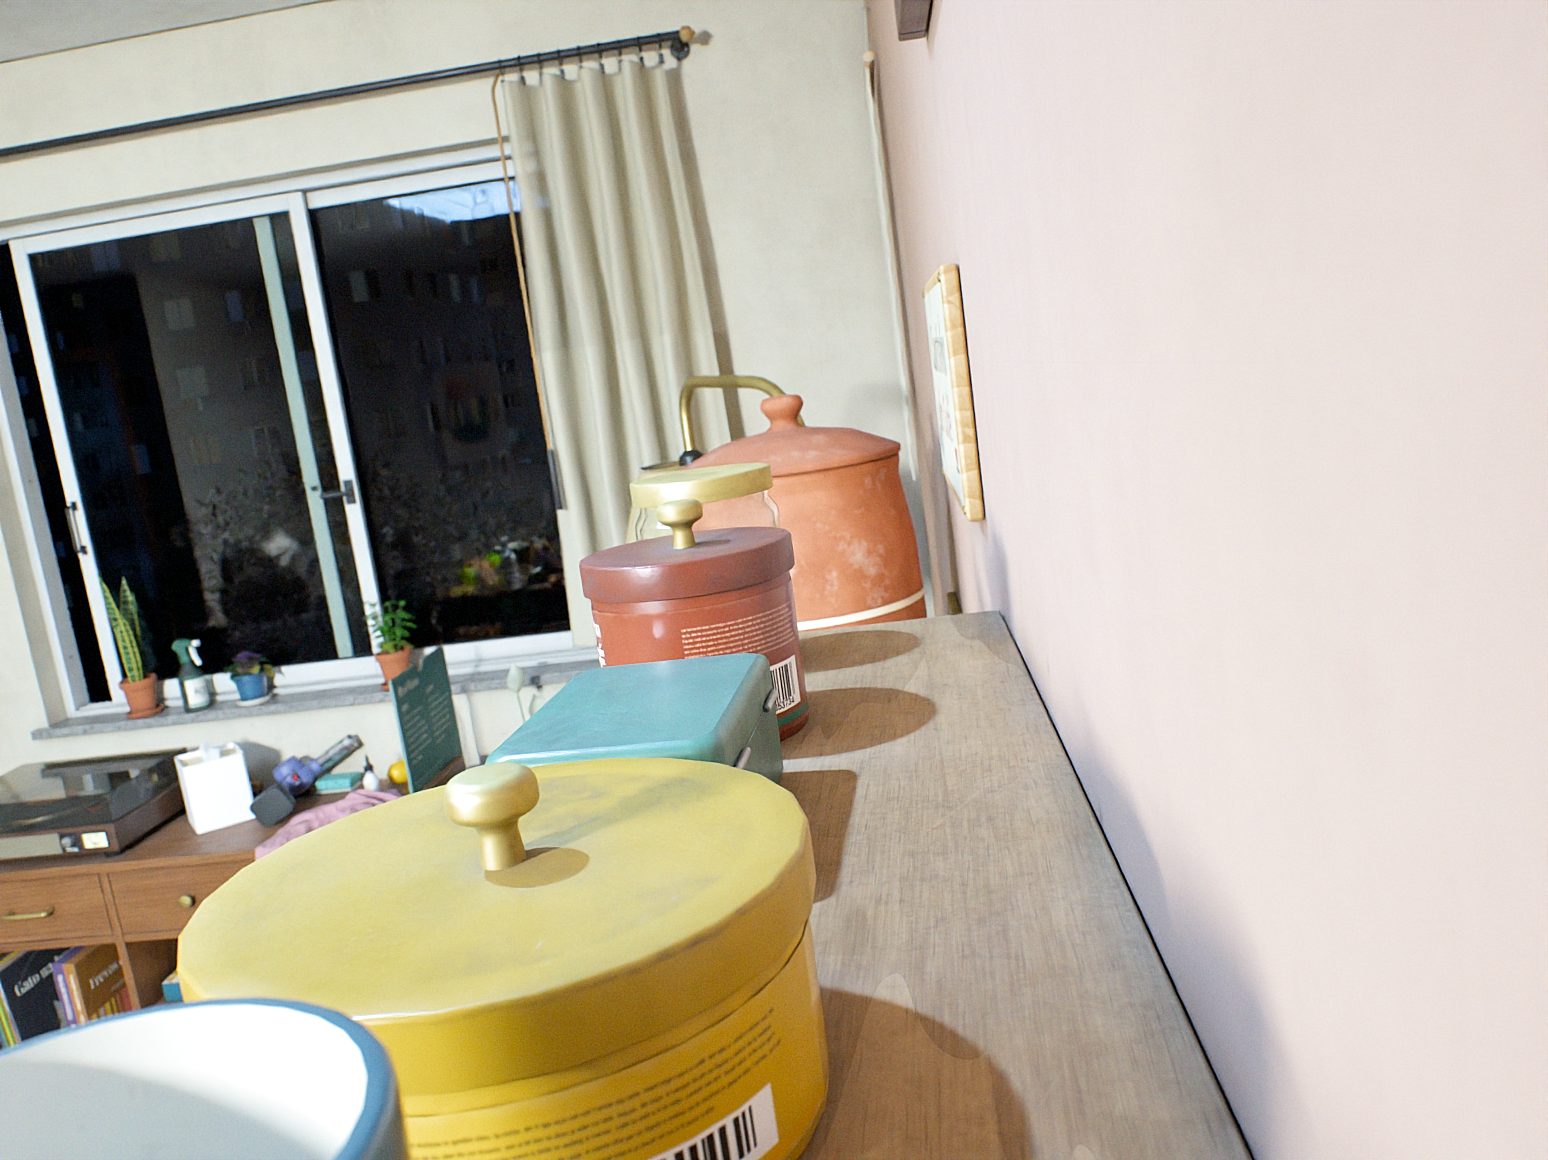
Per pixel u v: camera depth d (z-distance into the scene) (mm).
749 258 2717
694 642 558
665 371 2630
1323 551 176
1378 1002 174
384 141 2731
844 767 535
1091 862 408
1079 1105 282
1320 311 166
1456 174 123
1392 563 151
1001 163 509
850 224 2687
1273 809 217
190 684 2997
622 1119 240
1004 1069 300
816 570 1222
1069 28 322
